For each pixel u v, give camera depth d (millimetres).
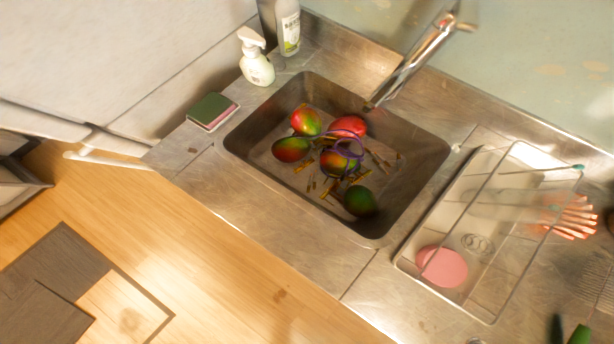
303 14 450
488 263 358
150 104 420
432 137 451
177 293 1091
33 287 1091
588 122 329
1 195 1099
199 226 1186
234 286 1100
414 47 318
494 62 329
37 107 294
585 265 370
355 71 487
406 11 335
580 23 240
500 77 344
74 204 1222
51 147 1324
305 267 370
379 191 568
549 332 342
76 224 1190
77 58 280
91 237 1170
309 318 1058
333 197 557
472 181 409
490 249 373
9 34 222
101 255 1141
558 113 343
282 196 405
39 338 1028
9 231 1180
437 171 417
